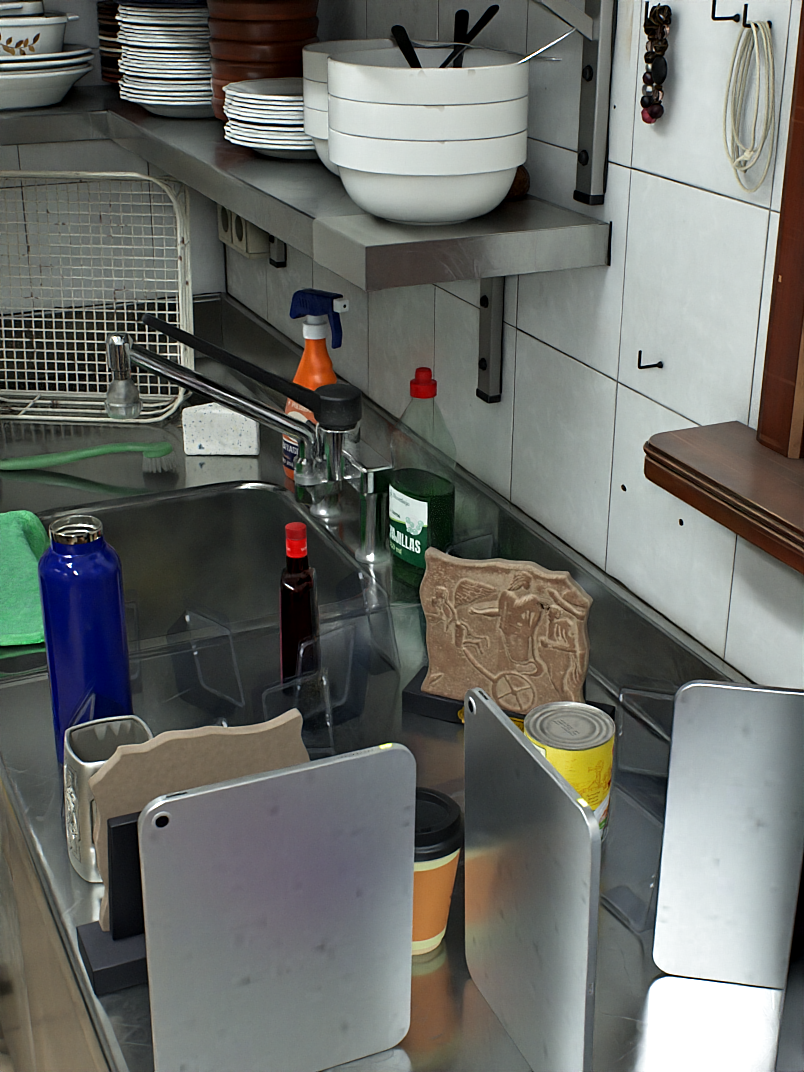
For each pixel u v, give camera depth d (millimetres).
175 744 1081
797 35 1119
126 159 2388
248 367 1728
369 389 2017
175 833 891
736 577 1304
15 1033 1979
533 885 962
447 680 1433
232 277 2497
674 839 1063
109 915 1110
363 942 988
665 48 1254
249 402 1756
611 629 1485
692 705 1018
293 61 1834
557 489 1577
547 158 1485
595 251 1401
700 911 1083
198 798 887
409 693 1452
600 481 1492
